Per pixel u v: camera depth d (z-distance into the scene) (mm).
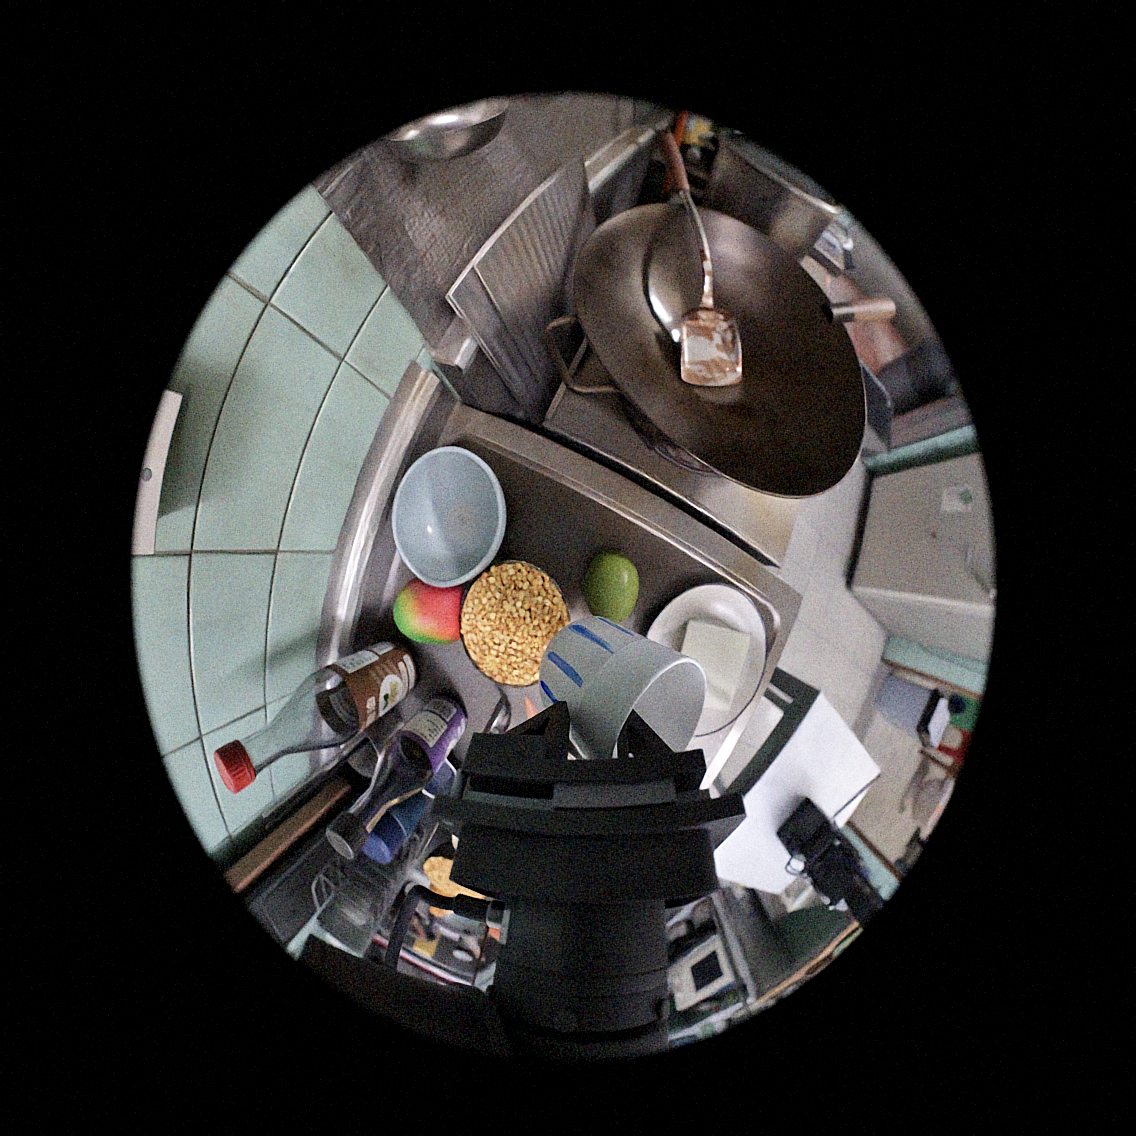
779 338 245
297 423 139
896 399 784
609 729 121
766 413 267
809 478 207
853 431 193
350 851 120
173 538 66
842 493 1020
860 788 336
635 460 340
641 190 339
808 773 342
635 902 54
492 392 343
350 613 272
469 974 460
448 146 58
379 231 103
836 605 1056
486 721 344
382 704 253
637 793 75
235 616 130
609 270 221
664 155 140
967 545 349
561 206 204
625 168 240
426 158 62
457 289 187
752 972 485
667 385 272
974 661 404
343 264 100
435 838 366
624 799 74
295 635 205
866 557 893
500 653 273
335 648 268
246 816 136
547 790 87
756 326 255
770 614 316
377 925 219
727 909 875
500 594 273
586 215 243
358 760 291
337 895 216
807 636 1076
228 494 102
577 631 180
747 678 309
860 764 334
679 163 141
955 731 976
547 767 86
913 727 714
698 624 294
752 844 356
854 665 1062
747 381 283
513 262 214
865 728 1072
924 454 596
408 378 230
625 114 151
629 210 183
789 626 311
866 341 916
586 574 294
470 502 314
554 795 79
